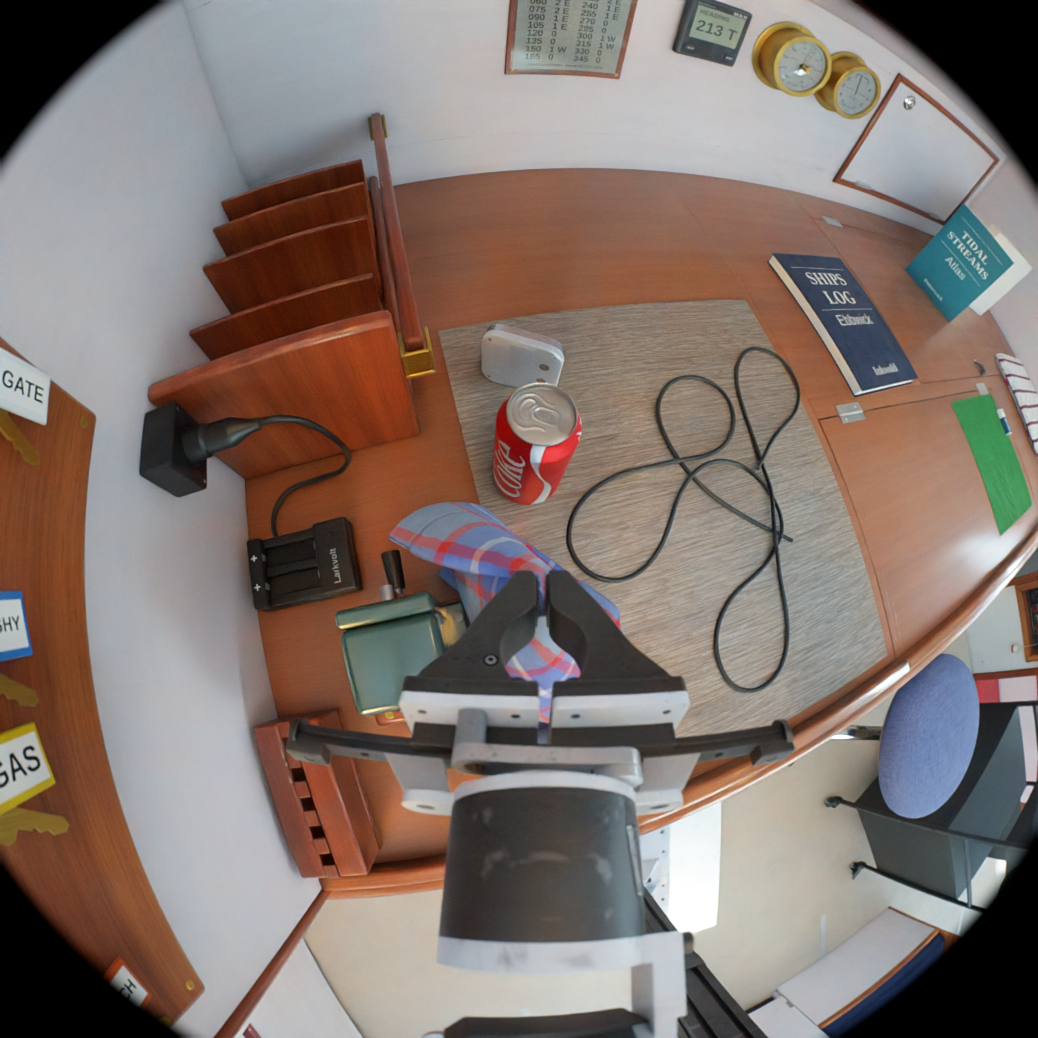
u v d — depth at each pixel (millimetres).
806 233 599
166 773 174
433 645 241
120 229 192
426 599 248
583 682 131
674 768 121
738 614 392
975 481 477
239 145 385
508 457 321
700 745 127
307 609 372
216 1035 74
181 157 260
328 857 270
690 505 420
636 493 420
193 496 296
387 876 287
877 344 503
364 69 347
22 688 85
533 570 192
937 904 840
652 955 68
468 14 301
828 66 317
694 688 370
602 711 125
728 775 328
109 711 149
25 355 120
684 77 416
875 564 419
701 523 416
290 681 352
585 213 545
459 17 304
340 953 849
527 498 384
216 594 302
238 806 229
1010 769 585
